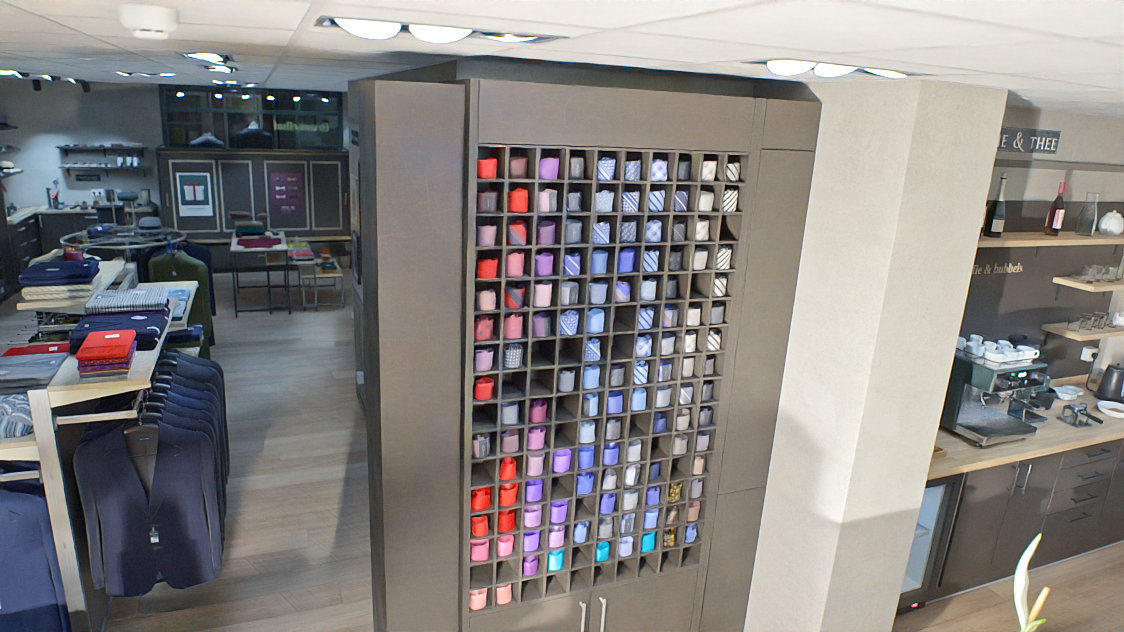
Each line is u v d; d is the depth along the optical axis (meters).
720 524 3.191
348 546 4.117
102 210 8.279
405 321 2.439
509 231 2.458
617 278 2.837
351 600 3.665
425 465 2.620
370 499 2.958
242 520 4.310
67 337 3.750
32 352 3.164
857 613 3.023
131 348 2.756
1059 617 3.755
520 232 2.458
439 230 2.395
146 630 3.361
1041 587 4.010
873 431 2.732
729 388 2.988
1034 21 1.058
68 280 3.604
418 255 2.392
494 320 2.580
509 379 2.785
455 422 2.617
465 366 2.515
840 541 2.844
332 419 5.767
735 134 2.657
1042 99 2.973
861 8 1.056
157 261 5.965
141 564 2.923
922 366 2.734
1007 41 1.298
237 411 5.818
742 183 2.729
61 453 2.726
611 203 2.562
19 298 8.642
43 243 9.669
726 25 1.339
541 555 2.913
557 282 2.573
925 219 2.524
